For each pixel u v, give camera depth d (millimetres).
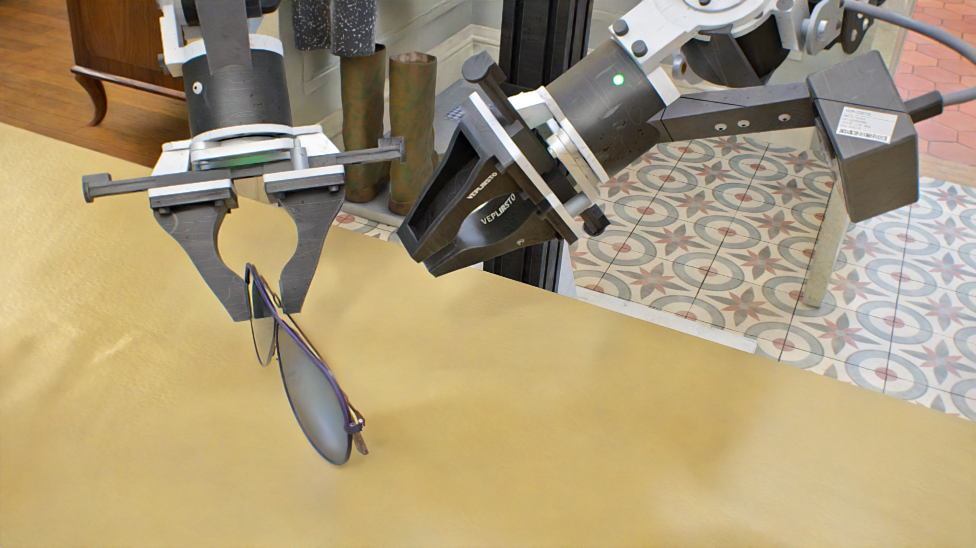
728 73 479
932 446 537
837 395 571
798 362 1914
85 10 2416
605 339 604
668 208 2419
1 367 543
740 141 2791
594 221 559
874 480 512
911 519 489
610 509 483
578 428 533
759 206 2460
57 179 731
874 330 2025
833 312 2072
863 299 2123
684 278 2149
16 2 3425
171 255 652
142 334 578
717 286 2130
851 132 405
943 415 561
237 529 457
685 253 2240
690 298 2083
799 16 457
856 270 2226
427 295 632
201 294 616
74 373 543
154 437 505
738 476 509
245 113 523
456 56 2941
